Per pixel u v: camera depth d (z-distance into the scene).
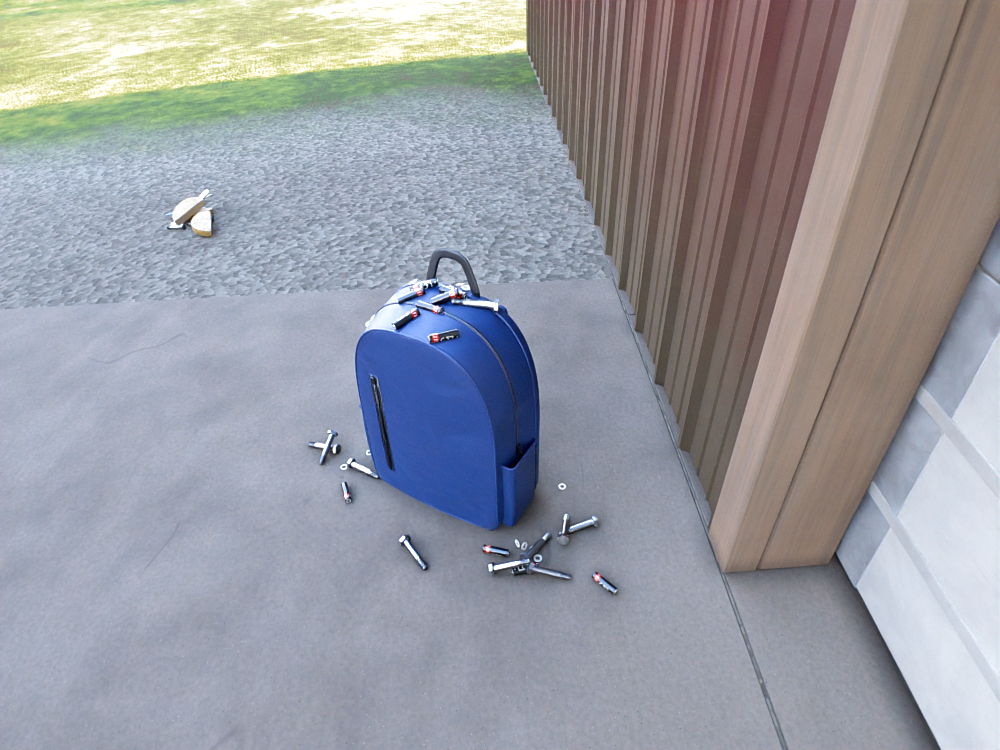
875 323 0.784
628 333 1.718
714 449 1.201
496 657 1.006
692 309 1.292
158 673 0.992
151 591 1.114
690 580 1.108
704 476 1.265
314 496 1.286
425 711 0.941
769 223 0.922
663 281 1.492
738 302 1.053
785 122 0.853
